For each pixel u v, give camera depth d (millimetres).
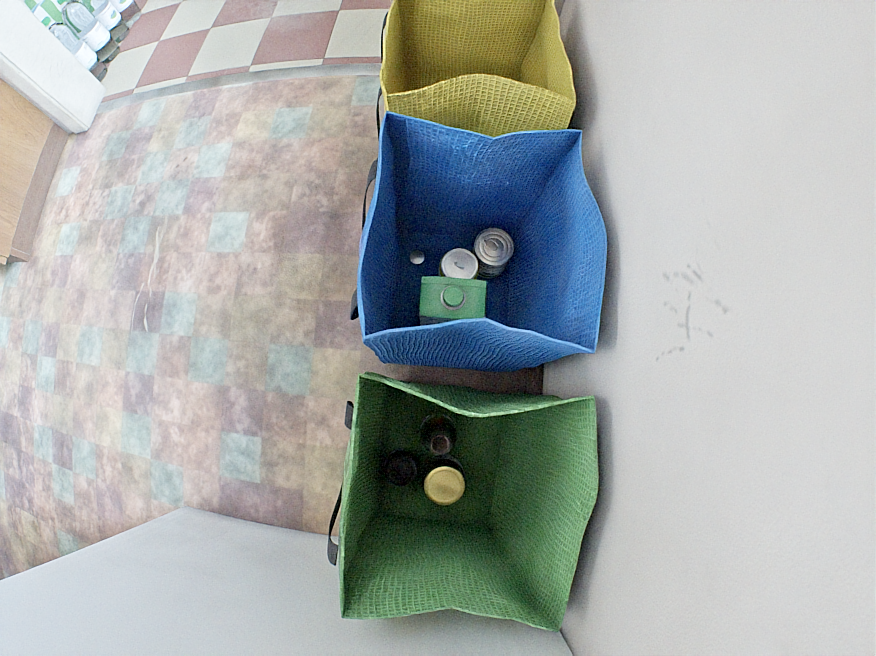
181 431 733
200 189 805
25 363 752
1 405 736
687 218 263
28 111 659
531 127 490
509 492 675
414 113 470
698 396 242
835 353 125
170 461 724
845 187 114
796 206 150
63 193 818
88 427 732
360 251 437
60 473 714
